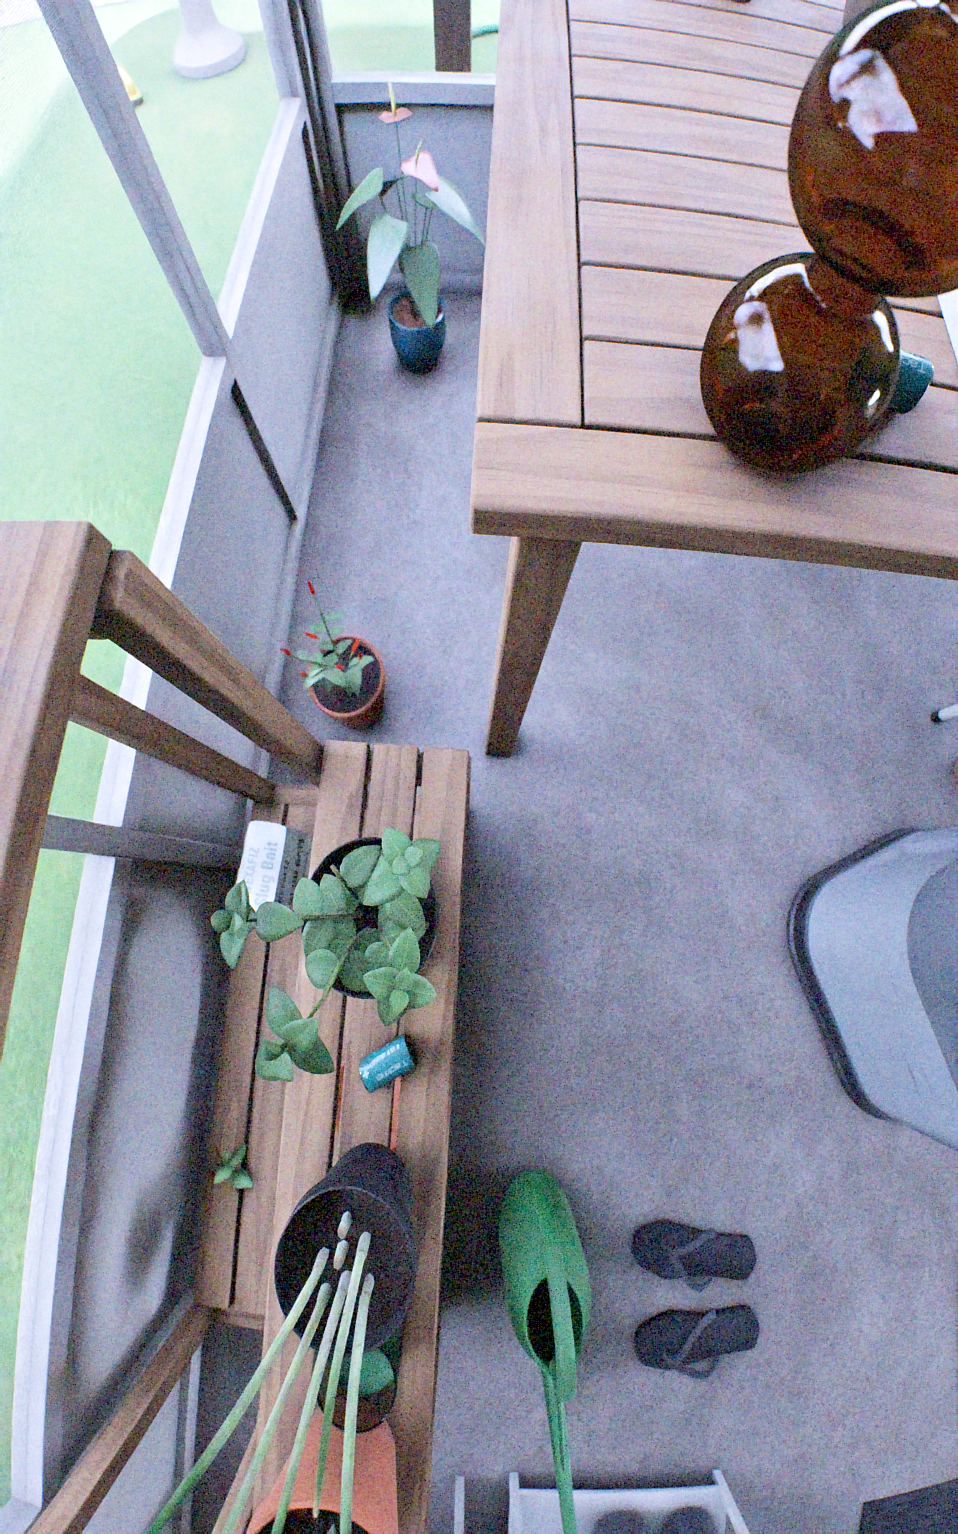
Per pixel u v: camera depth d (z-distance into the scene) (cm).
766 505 31.0
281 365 100.1
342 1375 41.7
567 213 37.3
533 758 103.7
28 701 21.8
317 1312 36.7
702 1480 74.5
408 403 124.3
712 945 95.3
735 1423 76.6
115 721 48.9
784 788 102.1
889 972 70.6
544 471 31.5
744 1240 82.5
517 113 40.5
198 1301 71.0
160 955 70.8
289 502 106.7
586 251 36.2
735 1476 74.4
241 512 88.2
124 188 54.3
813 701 106.4
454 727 105.2
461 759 60.3
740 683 107.3
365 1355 42.3
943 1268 81.3
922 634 110.2
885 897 74.7
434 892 45.7
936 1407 75.4
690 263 36.0
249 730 45.3
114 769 60.0
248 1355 79.7
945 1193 84.4
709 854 99.2
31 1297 47.5
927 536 30.6
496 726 85.1
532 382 33.2
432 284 100.9
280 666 106.7
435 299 101.9
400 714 105.8
